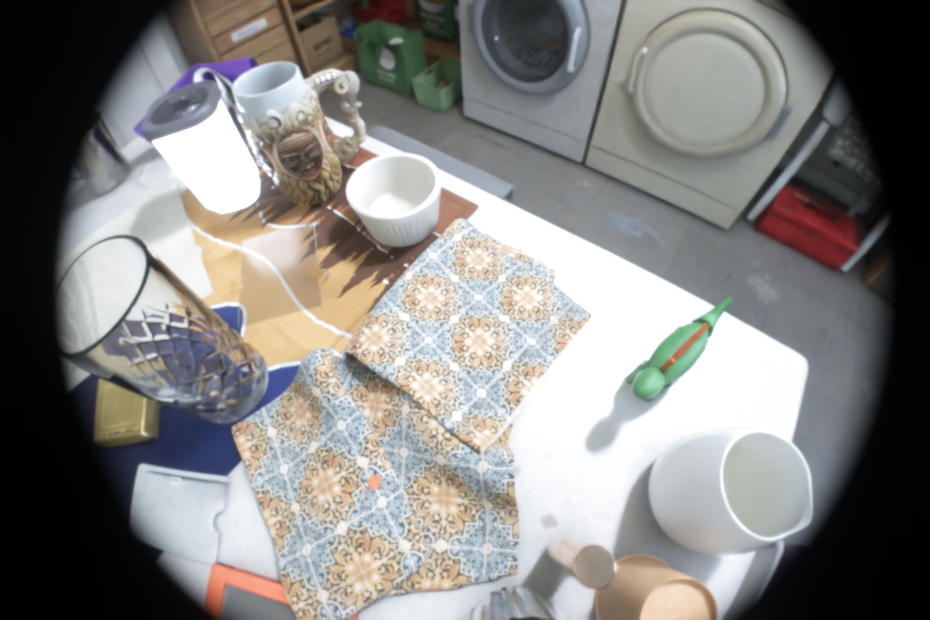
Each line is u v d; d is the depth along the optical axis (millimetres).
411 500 243
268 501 241
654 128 1306
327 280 344
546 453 263
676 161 1390
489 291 327
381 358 281
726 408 275
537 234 373
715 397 280
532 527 237
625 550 227
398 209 384
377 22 1975
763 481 212
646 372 234
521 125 1727
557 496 247
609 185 1622
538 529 236
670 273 1365
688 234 1467
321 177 371
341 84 339
